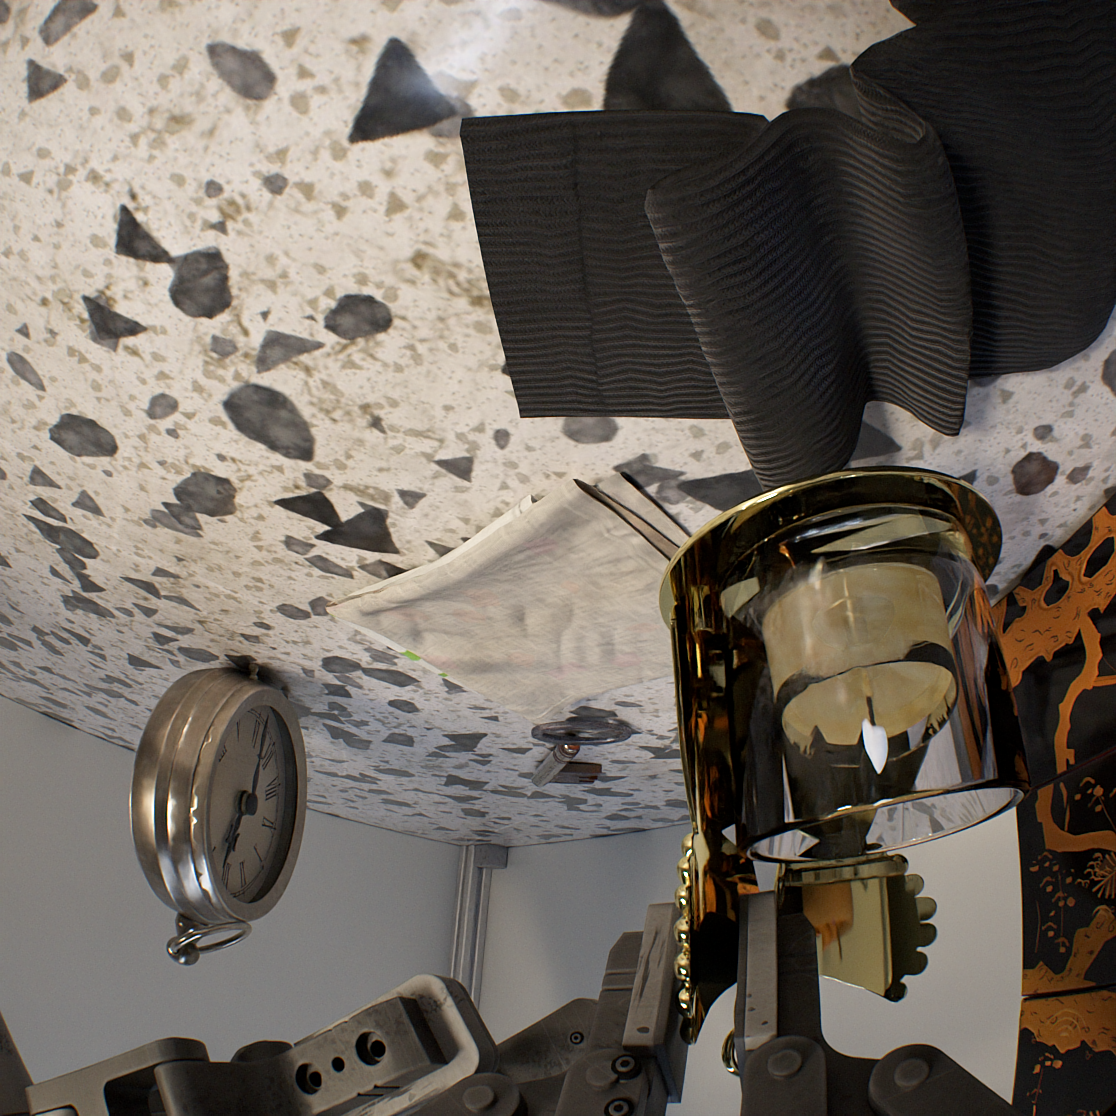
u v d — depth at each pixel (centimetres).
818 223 11.5
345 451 20.0
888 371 14.6
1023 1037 15.0
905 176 9.0
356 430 19.2
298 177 12.5
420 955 71.6
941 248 10.1
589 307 14.7
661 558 22.4
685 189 10.0
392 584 24.8
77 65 9.5
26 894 47.3
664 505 21.1
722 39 9.5
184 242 13.8
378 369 17.2
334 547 24.6
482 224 13.1
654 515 21.1
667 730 38.3
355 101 11.1
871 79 9.1
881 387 15.3
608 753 42.6
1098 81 6.6
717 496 20.5
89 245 13.6
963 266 10.4
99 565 27.6
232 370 17.4
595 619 25.6
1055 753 18.6
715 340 12.2
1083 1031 12.4
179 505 23.0
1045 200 9.4
